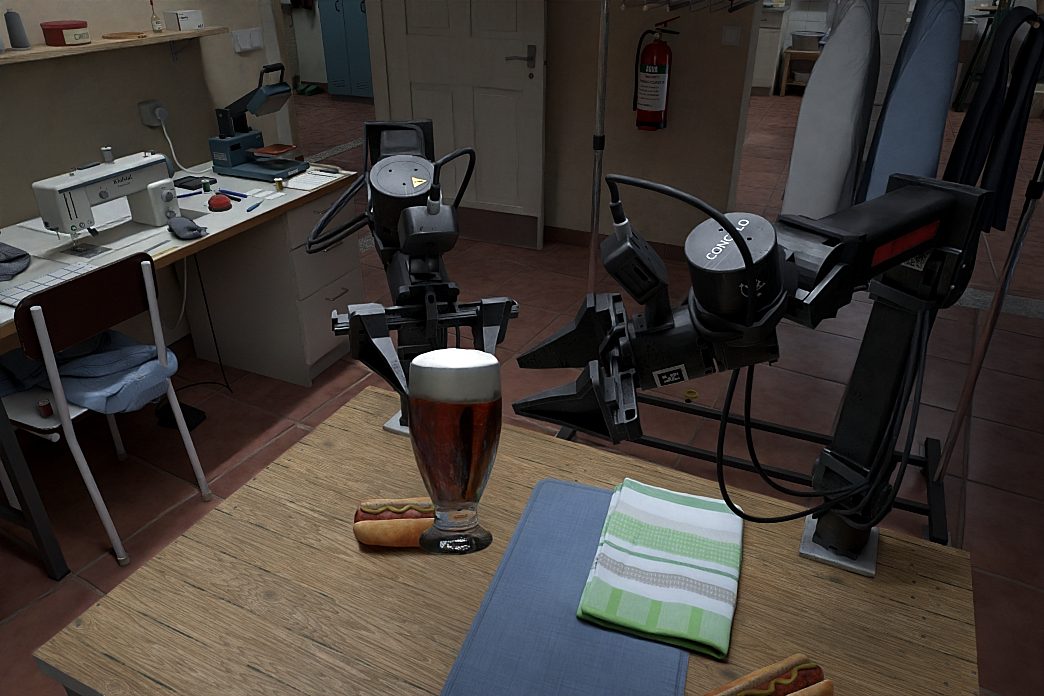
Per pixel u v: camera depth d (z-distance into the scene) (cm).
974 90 796.7
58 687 172.7
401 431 113.0
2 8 218.7
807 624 82.4
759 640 80.5
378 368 65.7
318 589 86.6
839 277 56.0
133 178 218.4
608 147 392.0
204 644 79.7
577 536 93.9
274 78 323.6
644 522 93.9
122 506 228.1
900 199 67.8
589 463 107.6
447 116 401.1
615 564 87.4
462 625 82.1
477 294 365.3
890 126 159.5
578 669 76.8
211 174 281.5
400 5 382.7
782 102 801.7
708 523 93.8
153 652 78.8
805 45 805.2
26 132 232.1
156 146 276.7
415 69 395.3
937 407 278.5
